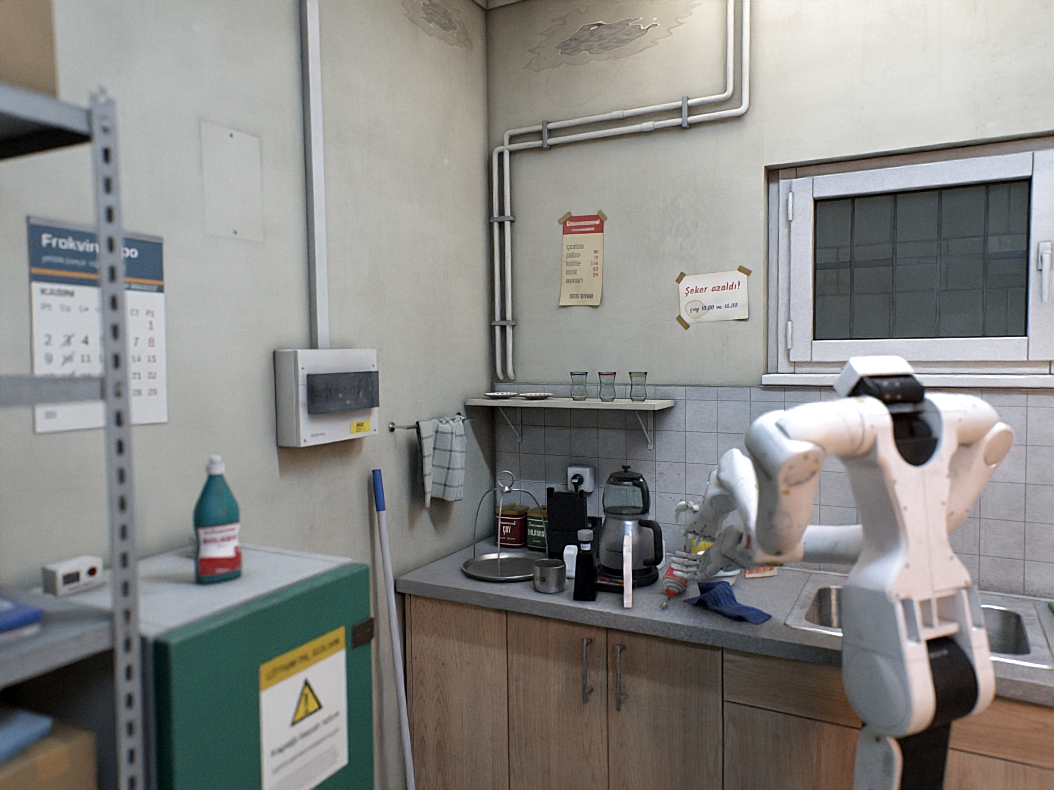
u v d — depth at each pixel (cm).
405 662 233.8
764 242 231.5
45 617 110.0
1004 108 200.3
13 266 134.3
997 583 205.9
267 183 183.7
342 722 143.7
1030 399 200.2
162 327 159.2
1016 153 203.1
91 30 146.1
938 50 206.5
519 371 271.1
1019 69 198.4
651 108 240.6
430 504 244.1
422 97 237.6
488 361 274.2
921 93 208.8
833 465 223.2
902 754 134.2
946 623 136.0
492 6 266.9
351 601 145.4
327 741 140.3
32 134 114.8
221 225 172.2
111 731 118.4
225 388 173.7
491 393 265.9
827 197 226.5
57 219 140.8
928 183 212.5
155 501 158.7
